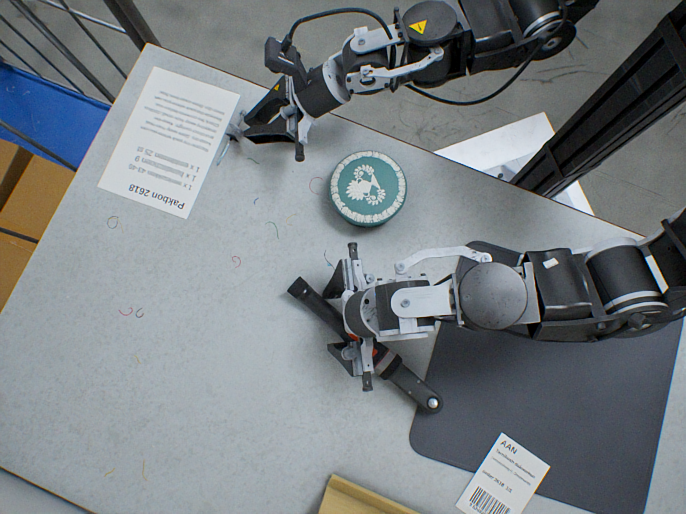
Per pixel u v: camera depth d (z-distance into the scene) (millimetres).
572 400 652
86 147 1404
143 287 688
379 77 551
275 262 692
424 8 557
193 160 720
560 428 646
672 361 658
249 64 1623
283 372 665
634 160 1546
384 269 688
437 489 637
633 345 663
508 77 1601
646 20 1631
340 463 644
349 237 697
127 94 740
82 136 1410
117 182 716
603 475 635
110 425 656
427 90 1597
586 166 697
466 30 538
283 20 1650
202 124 729
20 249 1149
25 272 695
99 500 640
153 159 721
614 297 446
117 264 695
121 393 664
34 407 662
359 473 641
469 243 691
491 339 667
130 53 1637
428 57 545
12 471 648
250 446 649
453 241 694
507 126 1070
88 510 639
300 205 706
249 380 664
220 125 729
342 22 1645
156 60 750
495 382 657
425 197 705
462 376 659
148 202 710
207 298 684
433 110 1585
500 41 548
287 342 672
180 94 739
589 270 480
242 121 730
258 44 1635
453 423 649
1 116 1425
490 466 638
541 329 447
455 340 668
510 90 1593
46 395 664
